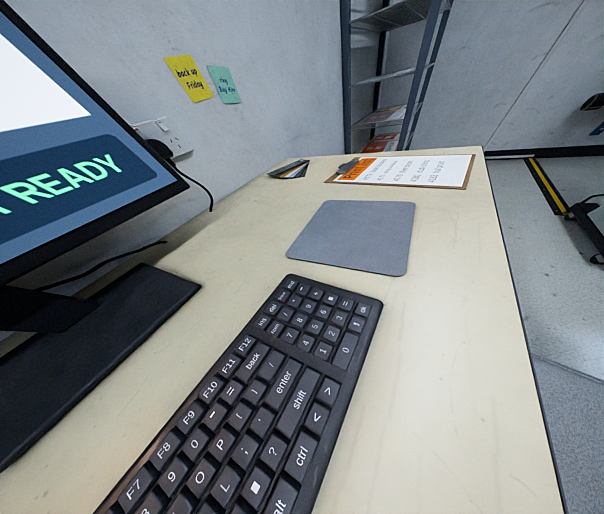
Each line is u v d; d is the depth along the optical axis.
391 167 0.451
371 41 1.059
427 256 0.236
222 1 0.375
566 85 1.200
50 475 0.146
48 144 0.169
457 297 0.190
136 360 0.205
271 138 0.615
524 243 0.975
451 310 0.181
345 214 0.336
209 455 0.126
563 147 1.468
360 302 0.187
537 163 1.517
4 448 0.156
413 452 0.120
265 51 0.494
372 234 0.282
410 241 0.261
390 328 0.180
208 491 0.115
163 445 0.130
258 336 0.182
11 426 0.168
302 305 0.195
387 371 0.155
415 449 0.121
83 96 0.177
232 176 0.529
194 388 0.158
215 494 0.111
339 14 0.722
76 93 0.173
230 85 0.441
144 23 0.294
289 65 0.583
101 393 0.186
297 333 0.173
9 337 0.270
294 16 0.540
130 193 0.230
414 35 1.236
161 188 0.258
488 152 1.673
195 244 0.365
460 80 1.343
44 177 0.173
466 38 1.174
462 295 0.190
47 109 0.163
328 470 0.122
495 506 0.101
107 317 0.246
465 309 0.180
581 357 0.608
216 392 0.149
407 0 0.643
